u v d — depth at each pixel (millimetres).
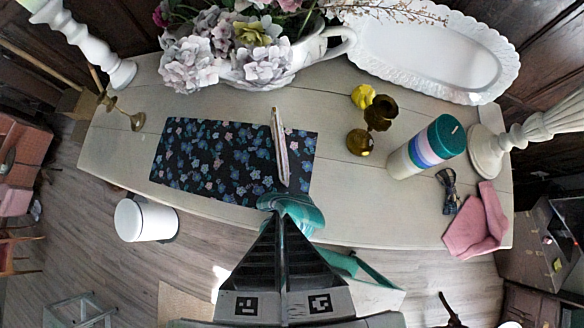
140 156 454
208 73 267
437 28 291
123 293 1122
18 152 1073
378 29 351
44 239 1253
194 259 1202
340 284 115
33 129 1179
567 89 292
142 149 458
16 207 1125
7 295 1047
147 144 461
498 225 307
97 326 1020
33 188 1442
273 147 437
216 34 240
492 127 424
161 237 1096
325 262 130
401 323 74
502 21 253
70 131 1596
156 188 429
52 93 1254
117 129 487
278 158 339
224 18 235
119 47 586
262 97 469
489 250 306
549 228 627
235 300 99
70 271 1160
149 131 470
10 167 881
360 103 415
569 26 172
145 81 521
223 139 447
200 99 480
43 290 1091
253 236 1230
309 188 414
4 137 1081
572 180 702
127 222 844
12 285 1089
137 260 1199
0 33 344
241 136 447
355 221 393
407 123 437
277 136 350
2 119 864
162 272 1177
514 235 823
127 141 469
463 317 946
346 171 418
